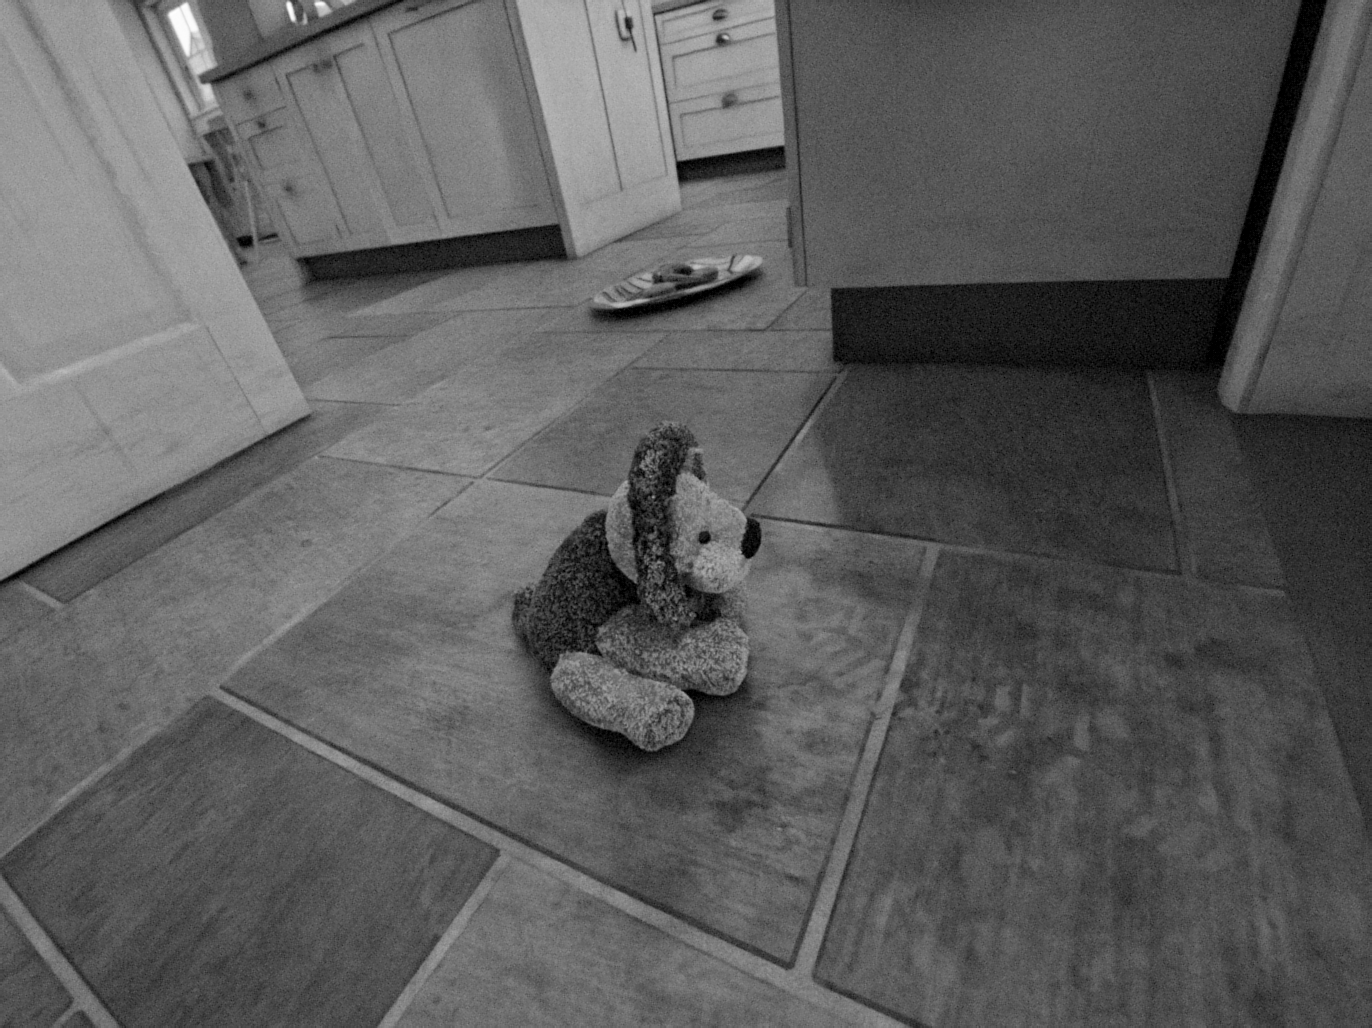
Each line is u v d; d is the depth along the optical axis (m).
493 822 0.446
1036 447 0.730
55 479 0.939
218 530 0.923
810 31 0.804
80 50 0.884
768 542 0.667
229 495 1.026
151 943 0.408
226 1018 0.362
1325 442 0.634
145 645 0.705
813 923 0.360
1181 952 0.312
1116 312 0.826
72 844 0.486
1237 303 0.804
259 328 1.175
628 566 0.460
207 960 0.393
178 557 0.874
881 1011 0.318
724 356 1.160
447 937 0.387
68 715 0.623
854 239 0.927
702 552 0.457
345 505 0.917
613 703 0.460
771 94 3.425
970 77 0.756
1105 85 0.703
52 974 0.400
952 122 0.791
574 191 2.204
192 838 0.474
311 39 2.268
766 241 1.971
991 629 0.517
